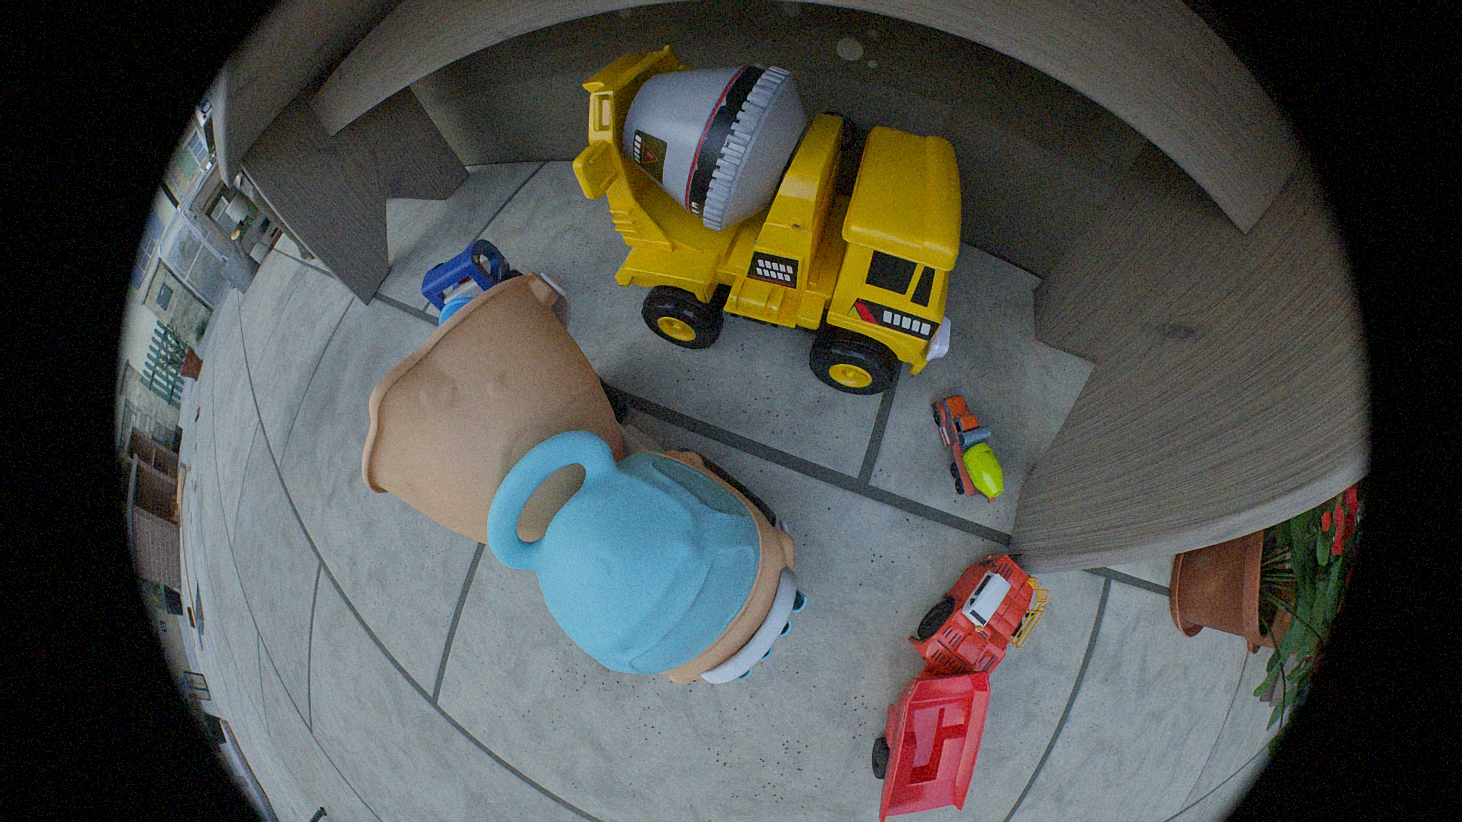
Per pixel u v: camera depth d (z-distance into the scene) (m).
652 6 0.250
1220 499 0.081
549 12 0.125
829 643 0.281
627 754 0.249
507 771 0.235
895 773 0.182
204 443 0.462
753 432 0.346
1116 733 0.191
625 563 0.134
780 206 0.221
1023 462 0.317
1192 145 0.056
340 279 0.386
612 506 0.148
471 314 0.142
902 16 0.097
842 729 0.252
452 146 0.526
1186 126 0.051
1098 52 0.058
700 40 0.288
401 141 0.374
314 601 0.290
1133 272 0.185
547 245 0.448
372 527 0.329
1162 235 0.144
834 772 0.236
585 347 0.387
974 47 0.194
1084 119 0.191
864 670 0.270
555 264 0.434
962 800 0.163
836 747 0.246
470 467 0.144
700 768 0.244
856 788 0.227
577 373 0.190
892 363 0.293
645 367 0.374
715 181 0.206
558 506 0.176
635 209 0.259
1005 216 0.347
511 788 0.227
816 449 0.338
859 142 0.353
